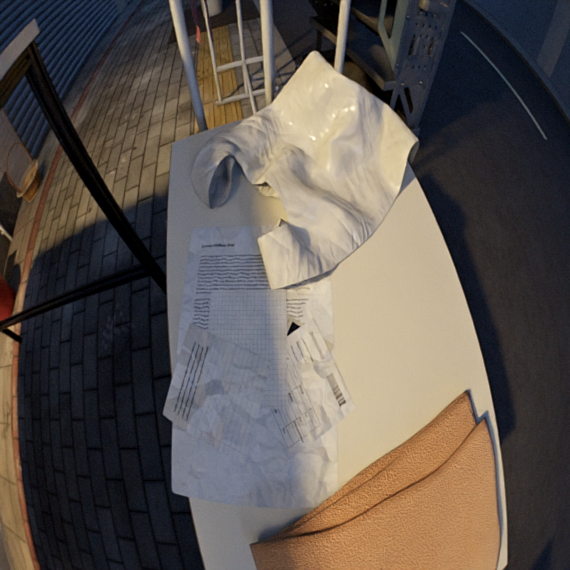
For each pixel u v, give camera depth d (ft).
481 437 0.752
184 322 1.034
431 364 0.954
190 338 1.009
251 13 6.486
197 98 1.500
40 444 2.142
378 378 0.947
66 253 3.348
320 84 1.205
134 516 2.053
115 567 1.705
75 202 3.772
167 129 4.260
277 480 0.819
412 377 0.940
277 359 0.977
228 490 0.801
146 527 2.021
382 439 0.861
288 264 1.014
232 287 1.090
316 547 0.659
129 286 3.113
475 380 0.909
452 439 0.784
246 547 0.718
